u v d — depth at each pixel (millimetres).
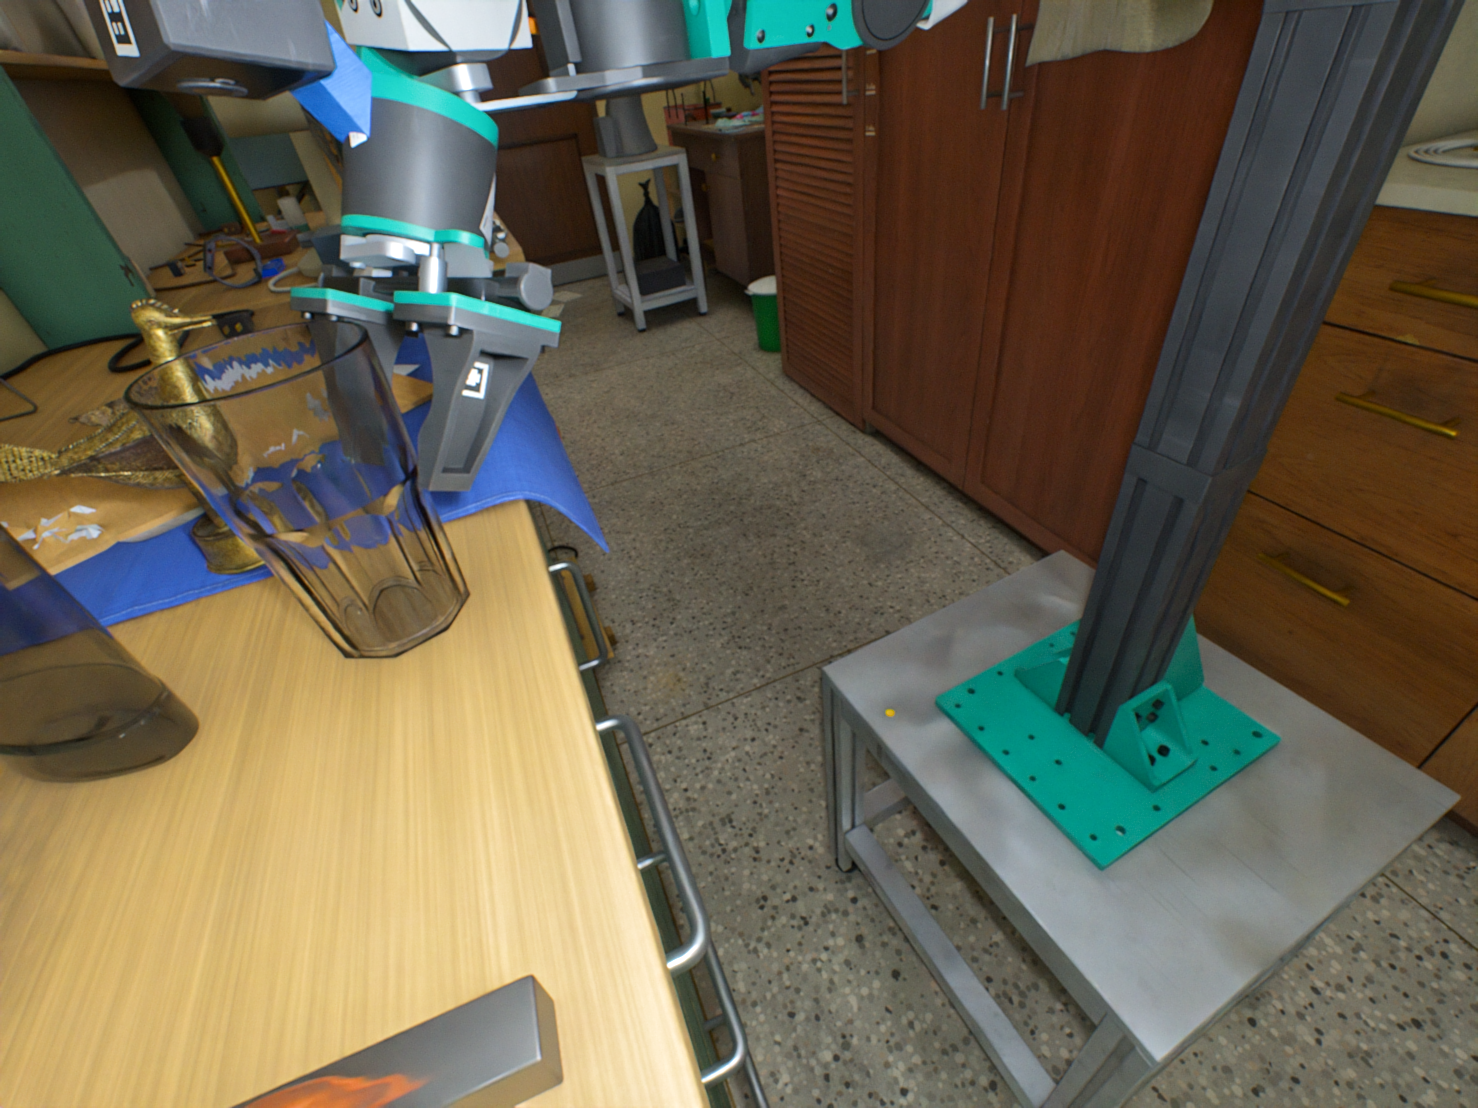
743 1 302
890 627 1478
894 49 1471
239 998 187
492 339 236
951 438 1746
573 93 287
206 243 899
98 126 1109
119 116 1201
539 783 233
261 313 810
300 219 1260
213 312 851
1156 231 1055
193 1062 176
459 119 250
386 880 210
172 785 250
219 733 268
